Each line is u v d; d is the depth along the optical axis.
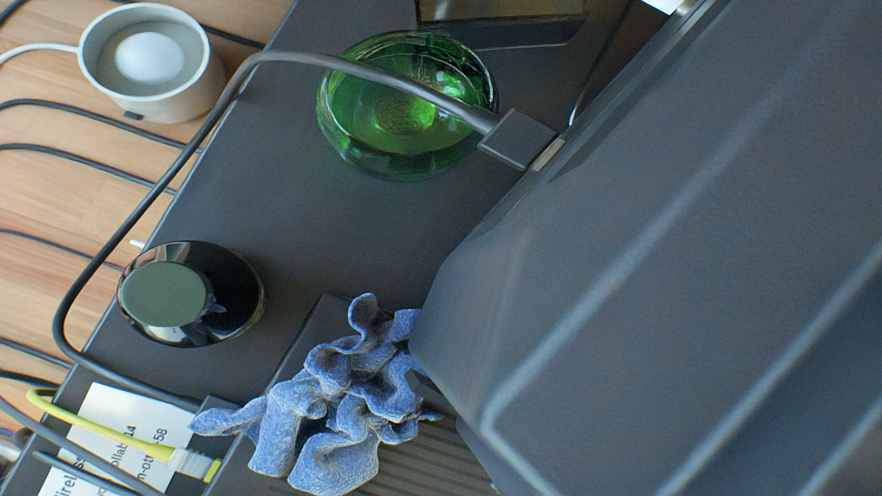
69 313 1.181
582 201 0.308
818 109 0.288
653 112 0.316
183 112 1.168
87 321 1.180
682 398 0.271
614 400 0.272
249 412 0.671
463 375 0.321
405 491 0.687
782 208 0.282
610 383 0.274
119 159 1.212
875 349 0.250
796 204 0.282
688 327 0.276
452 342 0.392
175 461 0.728
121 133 1.217
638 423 0.270
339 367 0.663
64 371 1.170
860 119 0.286
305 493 0.685
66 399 0.734
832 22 0.296
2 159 1.209
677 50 0.375
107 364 0.739
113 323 0.744
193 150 0.831
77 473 0.713
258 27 1.242
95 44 1.120
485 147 0.503
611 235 0.291
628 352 0.275
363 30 0.784
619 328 0.277
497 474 0.463
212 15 1.243
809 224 0.280
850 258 0.277
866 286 0.272
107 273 1.190
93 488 0.723
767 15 0.314
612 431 0.270
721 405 0.269
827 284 0.275
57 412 0.719
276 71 0.777
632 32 0.771
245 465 0.688
